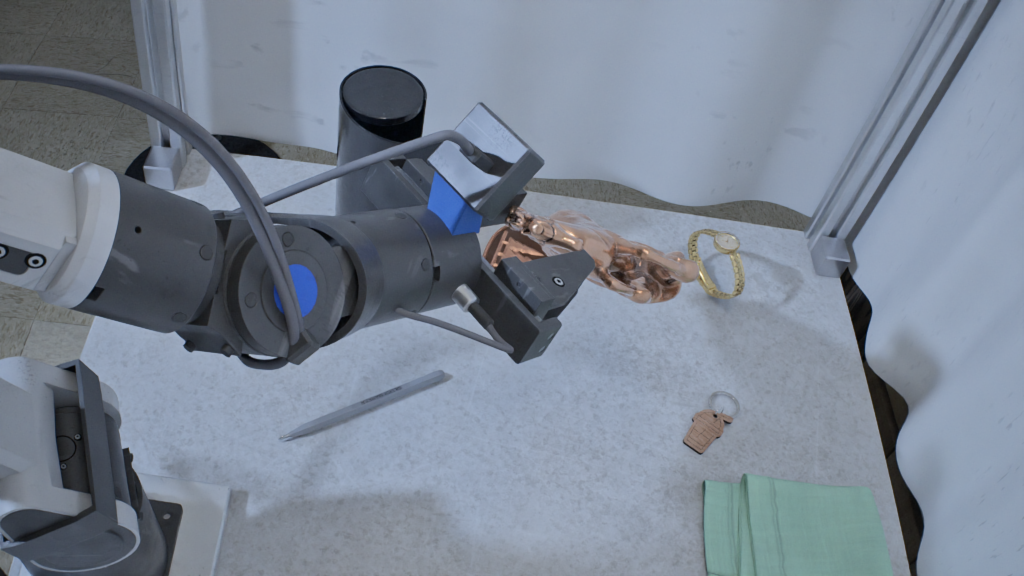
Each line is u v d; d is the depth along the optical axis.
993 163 0.649
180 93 0.754
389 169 0.513
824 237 0.845
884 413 0.909
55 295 0.319
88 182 0.319
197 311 0.362
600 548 0.635
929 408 0.695
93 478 0.420
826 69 0.772
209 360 0.678
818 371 0.773
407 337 0.724
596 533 0.642
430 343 0.724
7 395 0.408
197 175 0.798
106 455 0.446
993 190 0.637
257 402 0.663
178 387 0.659
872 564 0.642
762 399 0.743
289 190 0.417
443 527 0.626
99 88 0.305
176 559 0.563
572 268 0.527
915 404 0.751
